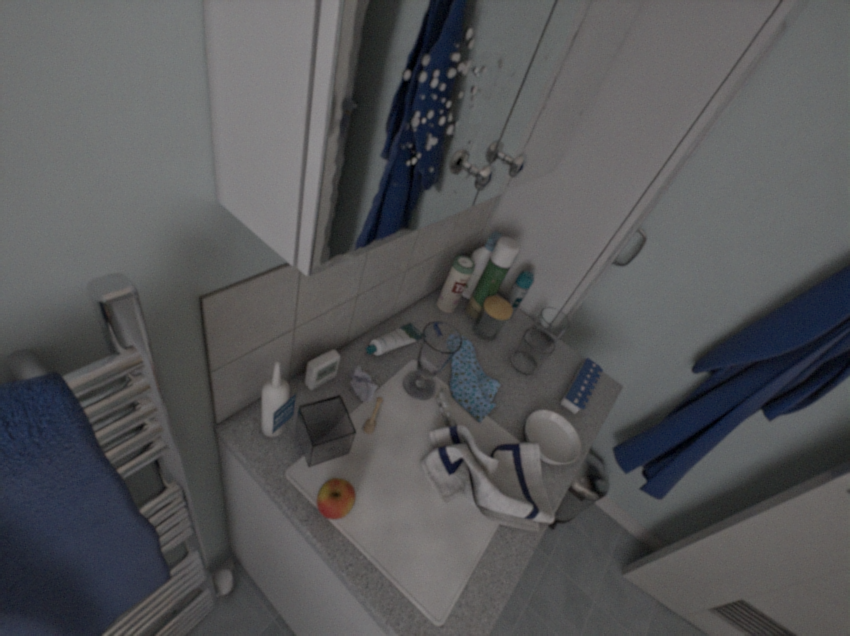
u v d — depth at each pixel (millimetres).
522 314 1192
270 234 411
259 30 304
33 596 433
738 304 1187
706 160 1096
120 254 408
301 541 694
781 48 930
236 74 341
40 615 450
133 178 374
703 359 1231
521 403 955
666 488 1370
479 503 738
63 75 295
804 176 993
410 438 809
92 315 425
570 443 907
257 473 685
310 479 701
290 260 408
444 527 708
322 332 806
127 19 303
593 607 1514
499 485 789
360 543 654
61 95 301
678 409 1368
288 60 298
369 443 777
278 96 320
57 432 334
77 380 344
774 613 1341
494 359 1031
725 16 710
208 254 490
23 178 314
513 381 996
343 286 759
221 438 718
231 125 375
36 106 294
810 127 953
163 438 491
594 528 1735
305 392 816
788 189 1020
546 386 1016
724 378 1212
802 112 951
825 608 1236
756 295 1151
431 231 902
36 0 263
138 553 554
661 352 1381
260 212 405
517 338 1112
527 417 931
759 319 1117
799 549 1174
